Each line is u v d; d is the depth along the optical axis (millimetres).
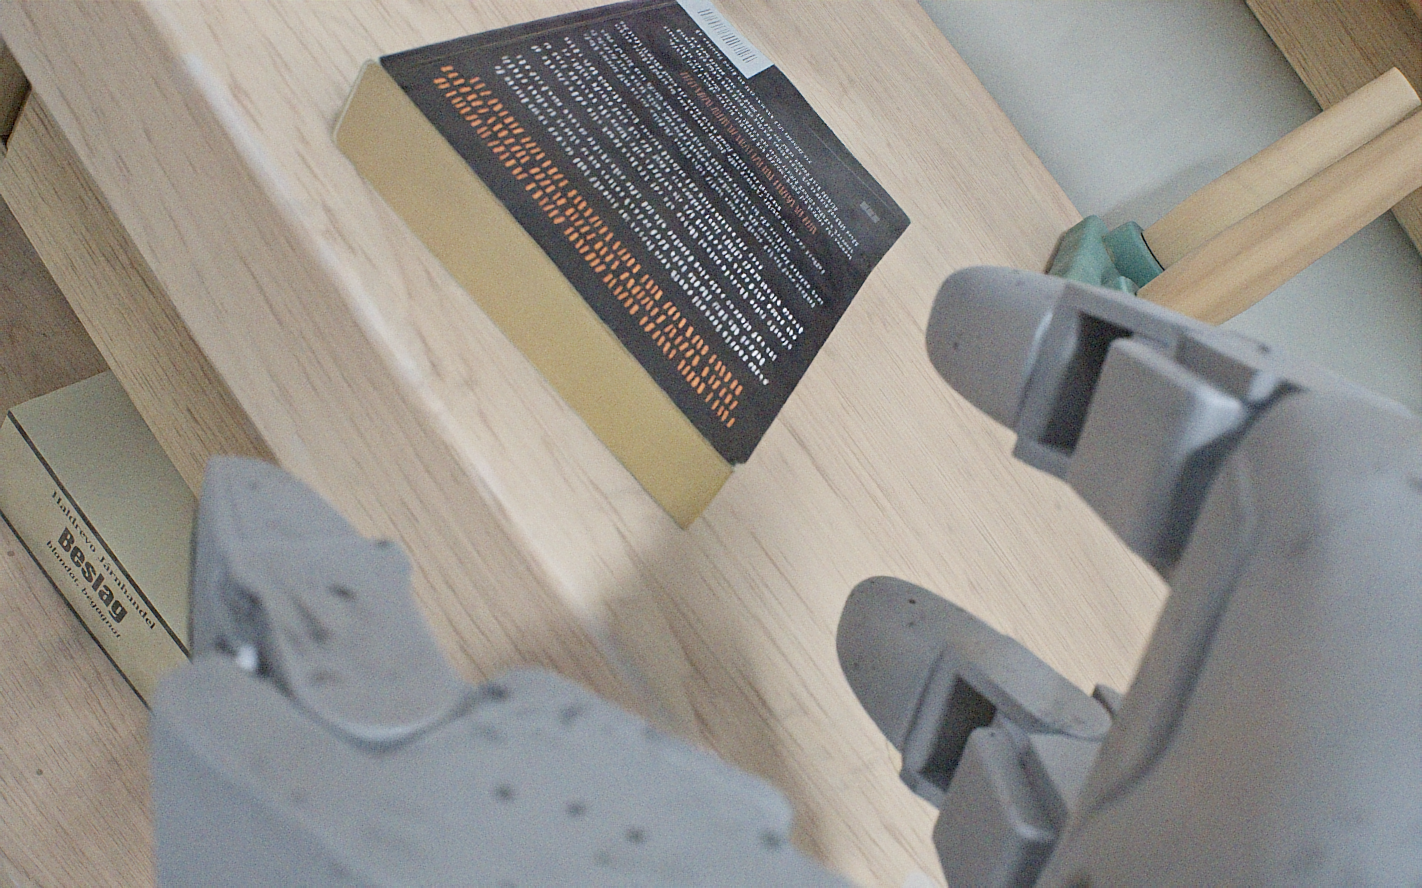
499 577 189
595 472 205
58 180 299
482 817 55
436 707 63
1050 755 128
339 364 189
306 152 191
